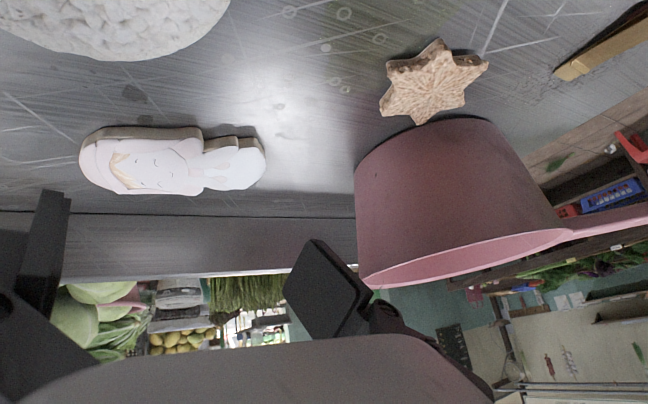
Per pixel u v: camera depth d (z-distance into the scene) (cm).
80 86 12.6
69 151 16.2
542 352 498.4
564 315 474.5
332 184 25.5
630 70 17.7
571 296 467.5
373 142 20.7
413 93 15.1
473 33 13.6
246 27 11.7
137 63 12.2
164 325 211.2
